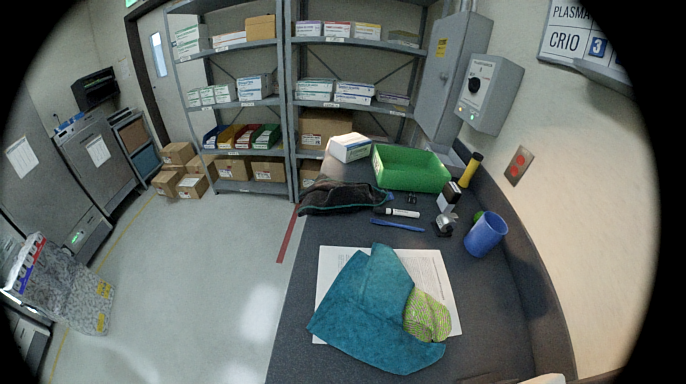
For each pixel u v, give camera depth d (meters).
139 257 1.279
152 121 1.681
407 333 0.282
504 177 0.453
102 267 1.129
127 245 1.344
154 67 1.265
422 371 0.248
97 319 0.725
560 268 0.230
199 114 1.748
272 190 1.758
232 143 1.466
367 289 0.334
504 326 0.282
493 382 0.199
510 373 0.209
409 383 0.236
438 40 0.602
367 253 0.420
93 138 1.000
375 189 0.569
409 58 1.106
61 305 0.488
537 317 0.250
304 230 0.458
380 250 0.413
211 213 1.691
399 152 0.653
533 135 0.319
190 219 1.626
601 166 0.133
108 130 1.154
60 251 0.575
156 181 1.685
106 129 1.125
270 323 1.077
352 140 0.665
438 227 0.469
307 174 1.650
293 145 1.364
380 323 0.283
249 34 0.800
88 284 0.747
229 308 1.114
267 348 0.967
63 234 0.780
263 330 1.042
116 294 1.002
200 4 0.655
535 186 0.328
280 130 1.751
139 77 1.235
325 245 0.431
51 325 0.540
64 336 0.561
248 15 0.945
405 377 0.244
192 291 1.159
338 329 0.297
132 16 0.686
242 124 1.602
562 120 0.214
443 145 0.760
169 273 1.227
